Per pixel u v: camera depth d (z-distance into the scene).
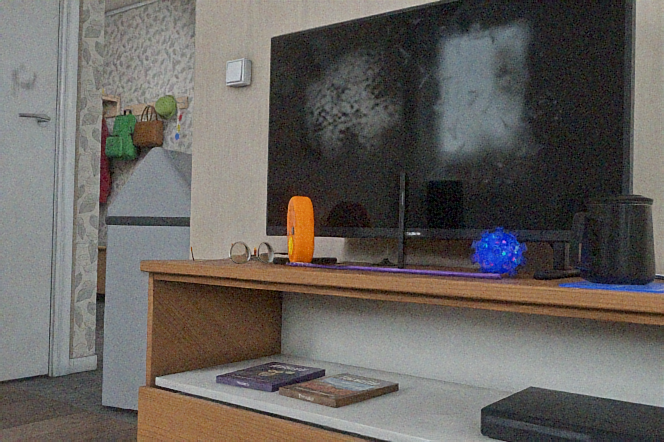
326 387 1.230
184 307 1.408
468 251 1.365
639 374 1.156
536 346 1.266
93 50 2.768
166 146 5.504
